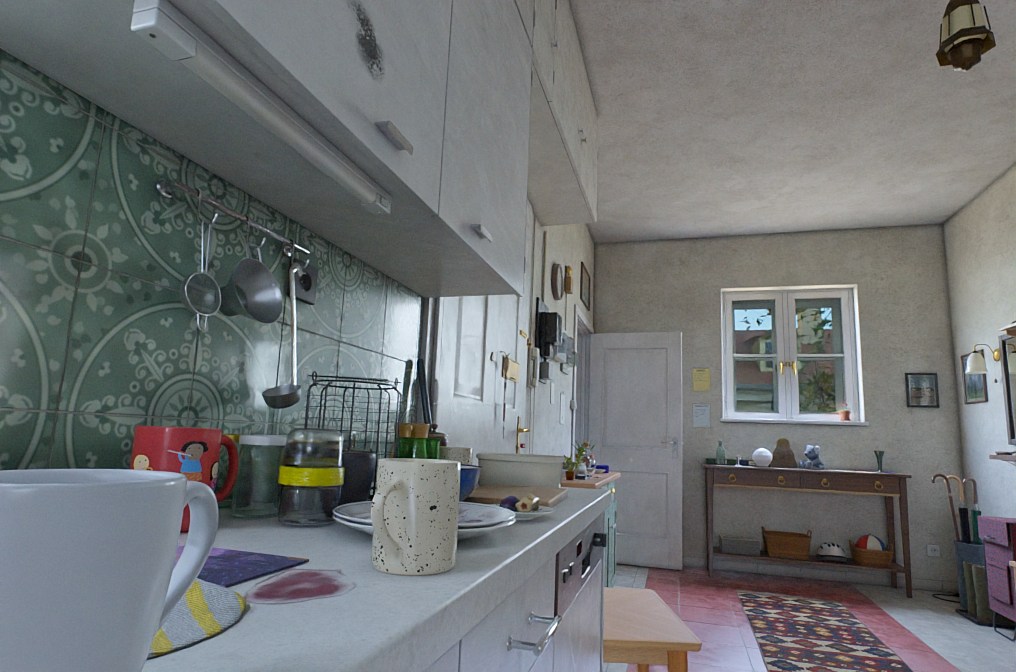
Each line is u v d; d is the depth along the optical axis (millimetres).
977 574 3500
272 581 455
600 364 5041
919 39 2562
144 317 818
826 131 3333
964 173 3757
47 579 191
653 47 2688
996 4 2346
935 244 4579
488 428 2234
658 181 4072
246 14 581
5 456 648
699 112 3201
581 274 4619
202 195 866
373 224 1144
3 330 645
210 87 699
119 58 650
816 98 3024
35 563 190
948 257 4495
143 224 816
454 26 1136
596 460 4923
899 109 3089
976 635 3219
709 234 5049
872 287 4664
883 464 4449
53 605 192
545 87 1976
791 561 4239
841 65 2756
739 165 3786
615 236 5202
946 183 3906
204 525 291
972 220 4131
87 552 199
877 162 3664
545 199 2910
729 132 3392
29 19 592
